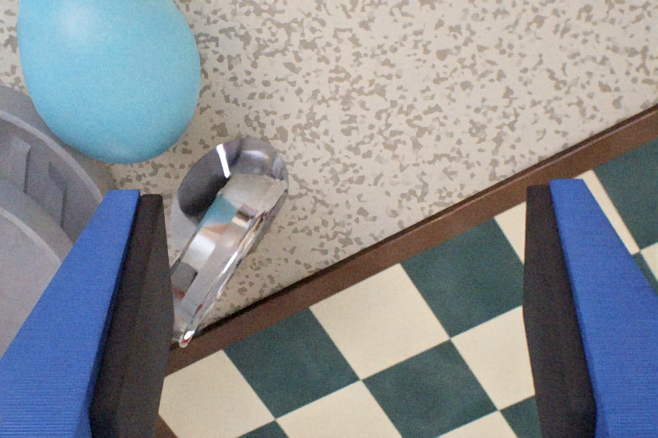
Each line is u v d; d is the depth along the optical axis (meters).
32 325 0.120
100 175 0.582
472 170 0.581
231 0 0.554
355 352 0.620
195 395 0.638
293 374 0.628
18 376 0.114
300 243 0.603
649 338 0.113
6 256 0.546
